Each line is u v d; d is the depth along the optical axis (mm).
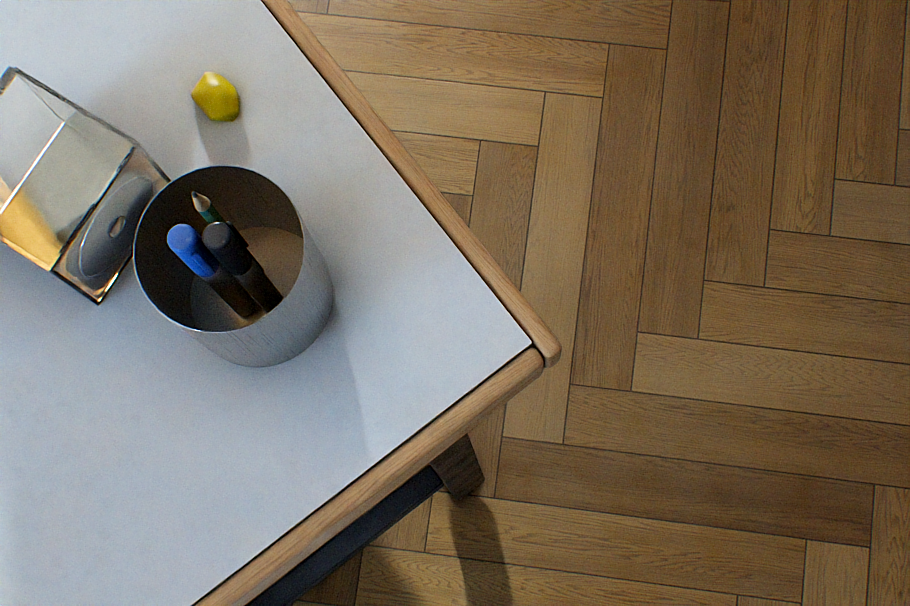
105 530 702
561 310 1593
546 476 1551
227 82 744
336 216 733
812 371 1561
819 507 1527
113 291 730
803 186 1610
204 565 696
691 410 1559
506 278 722
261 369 717
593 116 1643
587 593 1520
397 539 1545
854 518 1523
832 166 1614
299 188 738
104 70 759
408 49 1675
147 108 753
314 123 745
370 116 745
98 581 697
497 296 721
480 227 1620
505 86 1658
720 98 1640
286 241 729
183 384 717
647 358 1575
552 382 1575
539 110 1649
